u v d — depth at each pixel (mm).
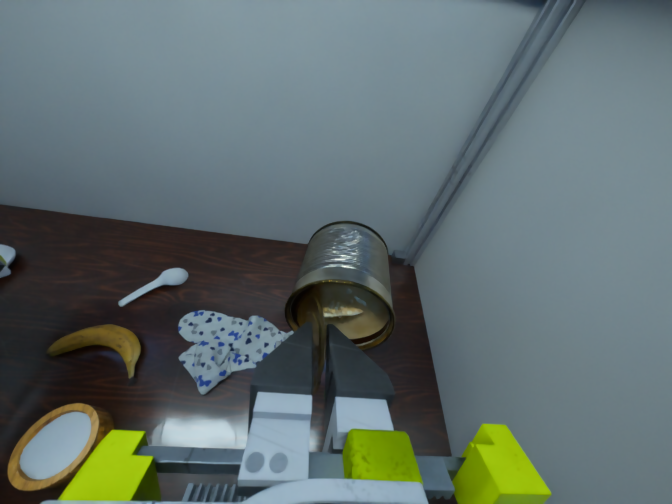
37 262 523
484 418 345
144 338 456
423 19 316
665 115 197
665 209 190
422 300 582
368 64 355
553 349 262
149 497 90
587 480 217
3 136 469
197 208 582
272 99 396
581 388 231
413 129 420
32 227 577
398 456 83
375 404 105
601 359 218
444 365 458
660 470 175
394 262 651
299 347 131
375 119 411
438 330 495
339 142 443
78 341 416
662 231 190
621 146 224
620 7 240
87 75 384
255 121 423
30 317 453
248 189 532
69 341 414
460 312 430
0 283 485
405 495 74
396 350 505
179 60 363
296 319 203
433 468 94
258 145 456
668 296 183
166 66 370
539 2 299
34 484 298
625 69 229
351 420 97
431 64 351
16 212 598
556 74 301
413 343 520
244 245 627
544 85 316
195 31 337
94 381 404
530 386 282
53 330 444
